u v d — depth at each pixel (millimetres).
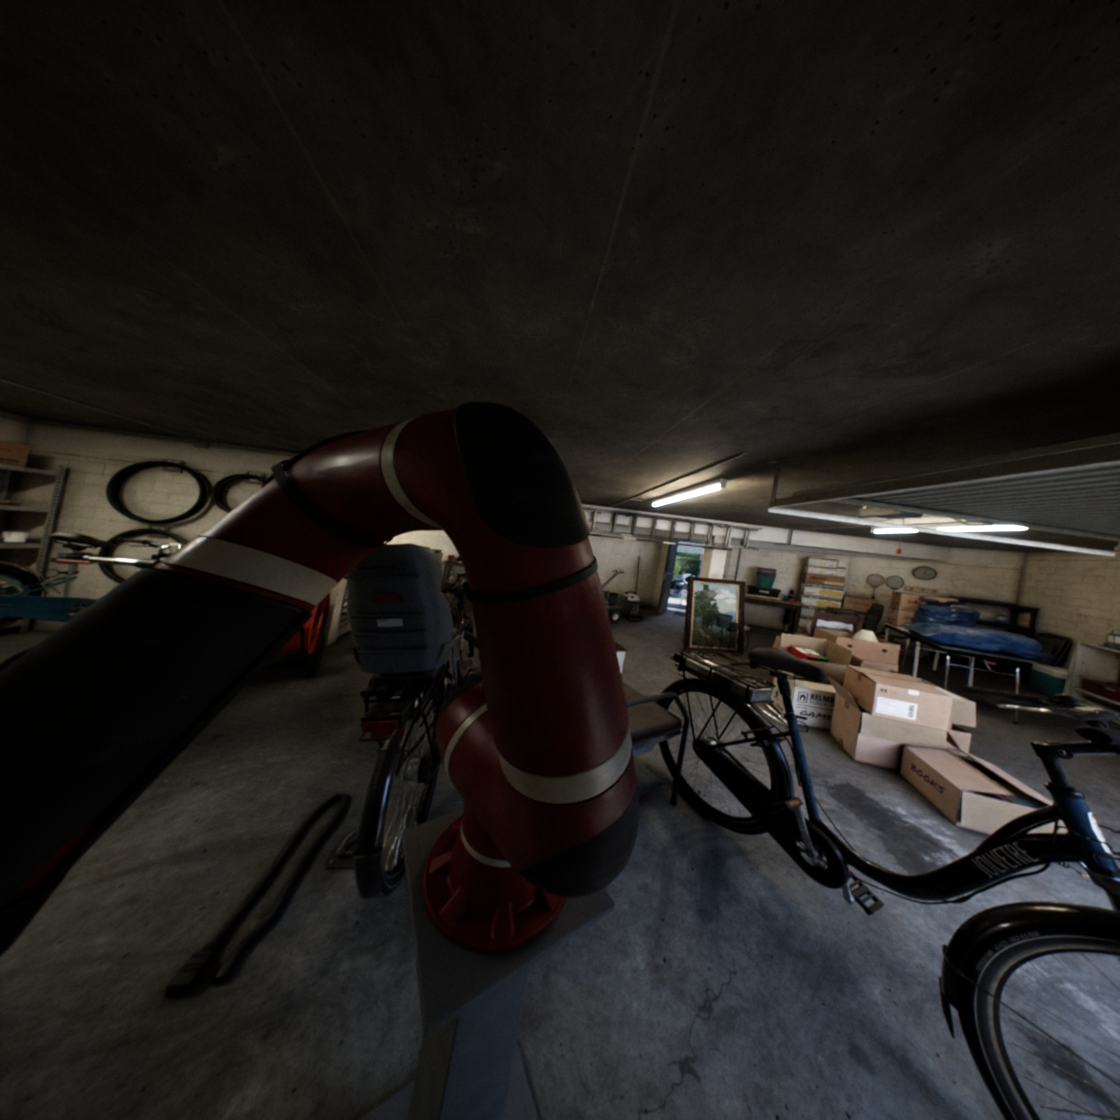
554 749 201
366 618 952
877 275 612
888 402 1051
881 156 438
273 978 799
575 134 449
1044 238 518
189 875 1003
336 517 221
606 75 390
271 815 1230
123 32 396
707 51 363
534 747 202
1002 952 691
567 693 194
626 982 860
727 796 1578
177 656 164
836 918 1073
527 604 177
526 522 170
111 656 152
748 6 331
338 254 693
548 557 180
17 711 136
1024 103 377
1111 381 840
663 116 421
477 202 554
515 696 194
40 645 154
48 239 735
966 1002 694
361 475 196
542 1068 705
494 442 169
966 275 594
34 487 2632
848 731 2096
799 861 1077
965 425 1150
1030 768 2112
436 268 703
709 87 391
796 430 1338
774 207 514
